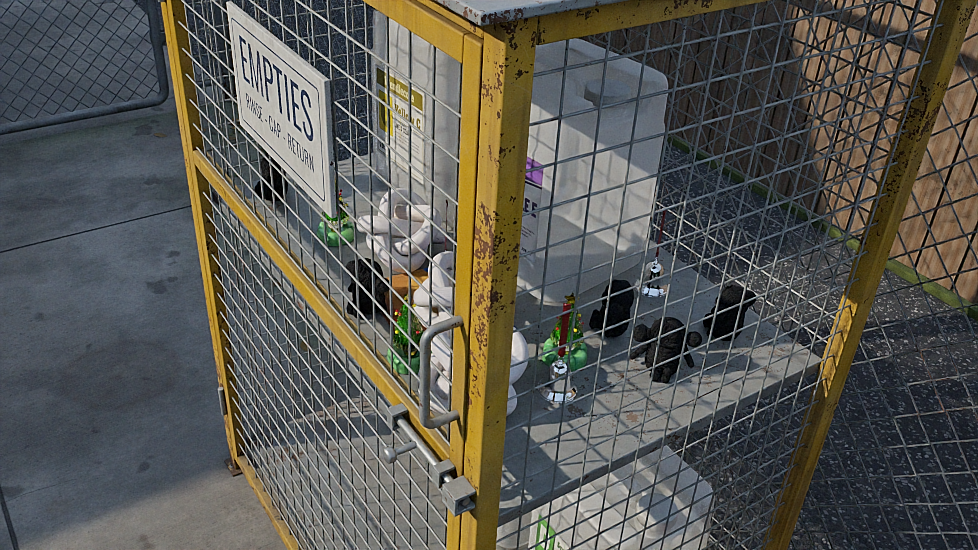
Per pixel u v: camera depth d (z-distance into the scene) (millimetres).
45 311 2854
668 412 1301
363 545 2052
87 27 4875
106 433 2436
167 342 2759
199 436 2444
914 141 1282
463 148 912
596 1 808
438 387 1342
